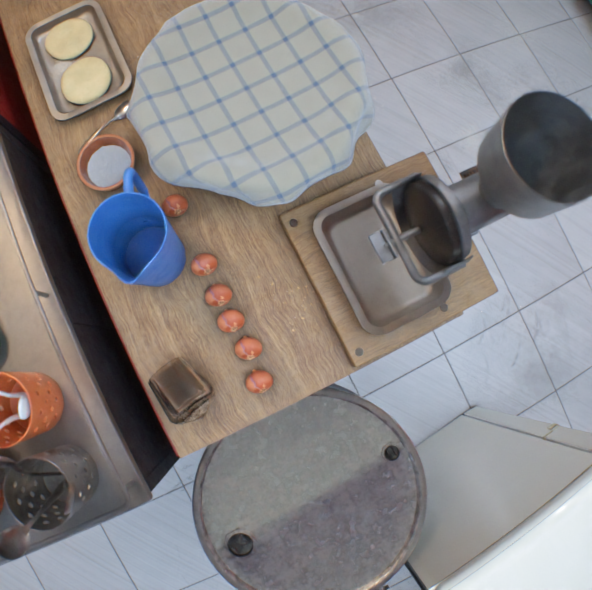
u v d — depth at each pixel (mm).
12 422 690
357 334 823
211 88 759
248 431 962
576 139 515
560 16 1936
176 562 1595
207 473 948
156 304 839
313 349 846
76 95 858
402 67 1847
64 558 1569
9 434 652
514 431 1290
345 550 945
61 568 1564
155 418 965
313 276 829
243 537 929
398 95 1830
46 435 708
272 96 764
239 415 827
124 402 827
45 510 611
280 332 846
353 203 816
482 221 626
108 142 838
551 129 538
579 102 1884
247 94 763
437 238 615
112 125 871
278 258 860
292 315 850
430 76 1849
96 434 667
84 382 721
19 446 703
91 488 667
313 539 944
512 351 1744
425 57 1859
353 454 968
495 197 530
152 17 901
